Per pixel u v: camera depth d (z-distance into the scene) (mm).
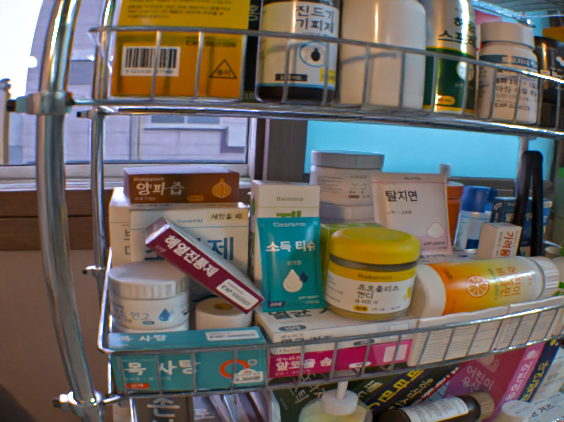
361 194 453
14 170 838
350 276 309
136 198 357
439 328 312
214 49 234
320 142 828
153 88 220
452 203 470
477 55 379
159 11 219
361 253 301
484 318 326
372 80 262
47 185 211
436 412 421
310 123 813
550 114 313
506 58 282
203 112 366
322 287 340
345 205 458
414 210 418
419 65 266
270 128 785
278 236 331
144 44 223
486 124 282
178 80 234
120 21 216
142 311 286
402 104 267
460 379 559
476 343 338
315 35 243
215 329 297
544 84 305
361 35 257
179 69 233
